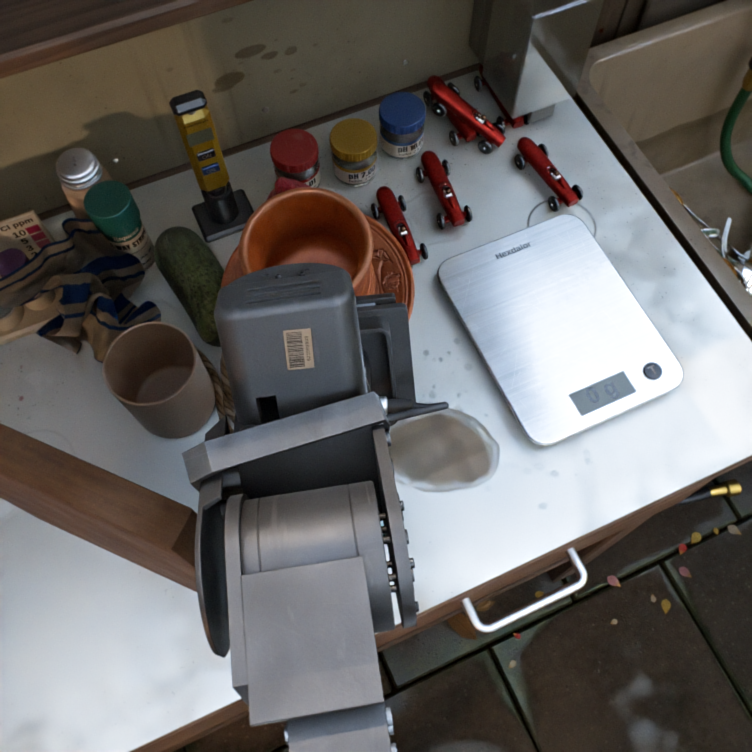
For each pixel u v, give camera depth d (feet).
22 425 2.311
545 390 2.295
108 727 1.963
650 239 2.594
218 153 2.317
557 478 2.241
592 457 2.268
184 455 0.941
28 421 2.316
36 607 2.088
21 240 2.313
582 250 2.505
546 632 4.809
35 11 1.758
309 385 0.984
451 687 4.675
